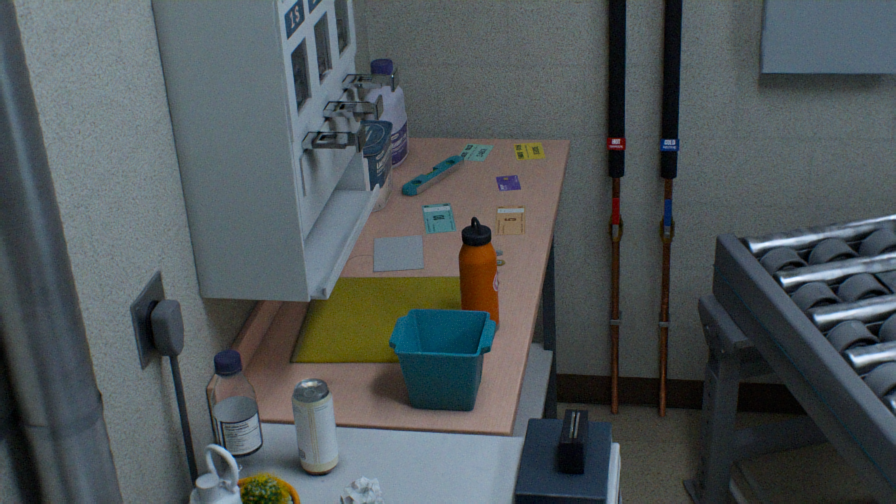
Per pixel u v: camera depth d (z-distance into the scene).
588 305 3.654
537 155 3.244
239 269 2.181
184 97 2.044
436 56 3.375
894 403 2.448
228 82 2.019
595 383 3.770
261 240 2.146
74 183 1.740
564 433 1.963
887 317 2.748
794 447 3.264
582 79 3.339
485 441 2.138
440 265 2.745
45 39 1.648
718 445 3.183
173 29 1.991
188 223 2.156
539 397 3.359
